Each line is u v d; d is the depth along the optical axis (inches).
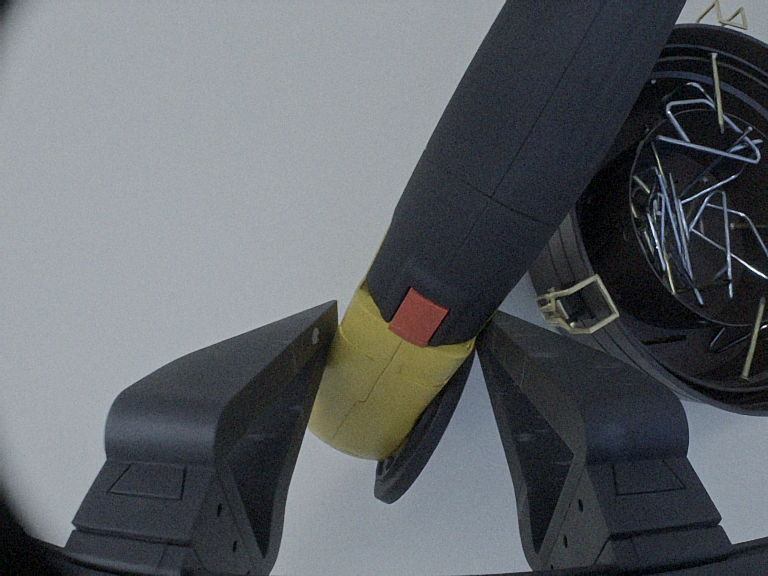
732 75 9.88
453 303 4.02
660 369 7.15
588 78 3.29
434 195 3.76
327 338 5.18
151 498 2.34
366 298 4.53
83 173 9.27
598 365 3.48
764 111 10.28
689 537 2.32
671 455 2.79
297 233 9.72
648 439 2.76
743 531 9.77
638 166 11.26
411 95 10.78
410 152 10.48
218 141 9.87
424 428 5.38
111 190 9.30
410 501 8.94
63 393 8.32
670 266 10.82
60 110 9.46
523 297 10.16
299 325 4.40
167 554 2.09
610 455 2.74
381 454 5.82
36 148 9.20
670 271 10.06
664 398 2.90
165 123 9.77
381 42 10.96
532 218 3.66
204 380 2.99
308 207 9.87
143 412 2.58
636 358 7.64
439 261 3.87
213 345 3.66
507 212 3.59
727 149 9.49
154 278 9.08
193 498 2.38
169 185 9.51
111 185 9.32
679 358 10.37
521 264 4.00
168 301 9.04
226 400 2.74
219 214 9.55
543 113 3.33
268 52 10.48
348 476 8.87
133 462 2.54
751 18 13.19
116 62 9.89
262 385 3.29
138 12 10.23
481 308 4.23
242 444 3.96
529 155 3.40
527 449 4.11
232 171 9.78
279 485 3.75
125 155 9.50
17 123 9.23
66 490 7.92
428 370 4.59
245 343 3.78
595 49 3.27
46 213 8.97
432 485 9.07
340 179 10.10
